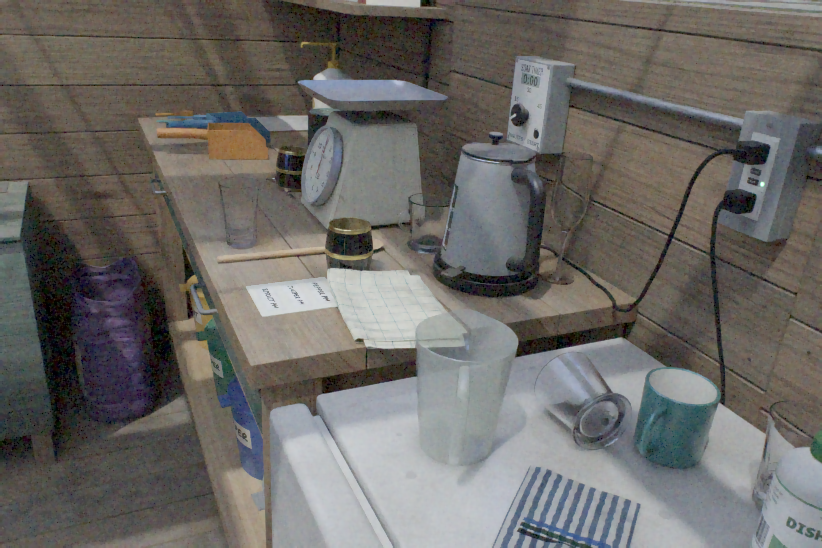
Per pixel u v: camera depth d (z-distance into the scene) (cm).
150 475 198.5
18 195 199.0
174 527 180.8
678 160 102.3
